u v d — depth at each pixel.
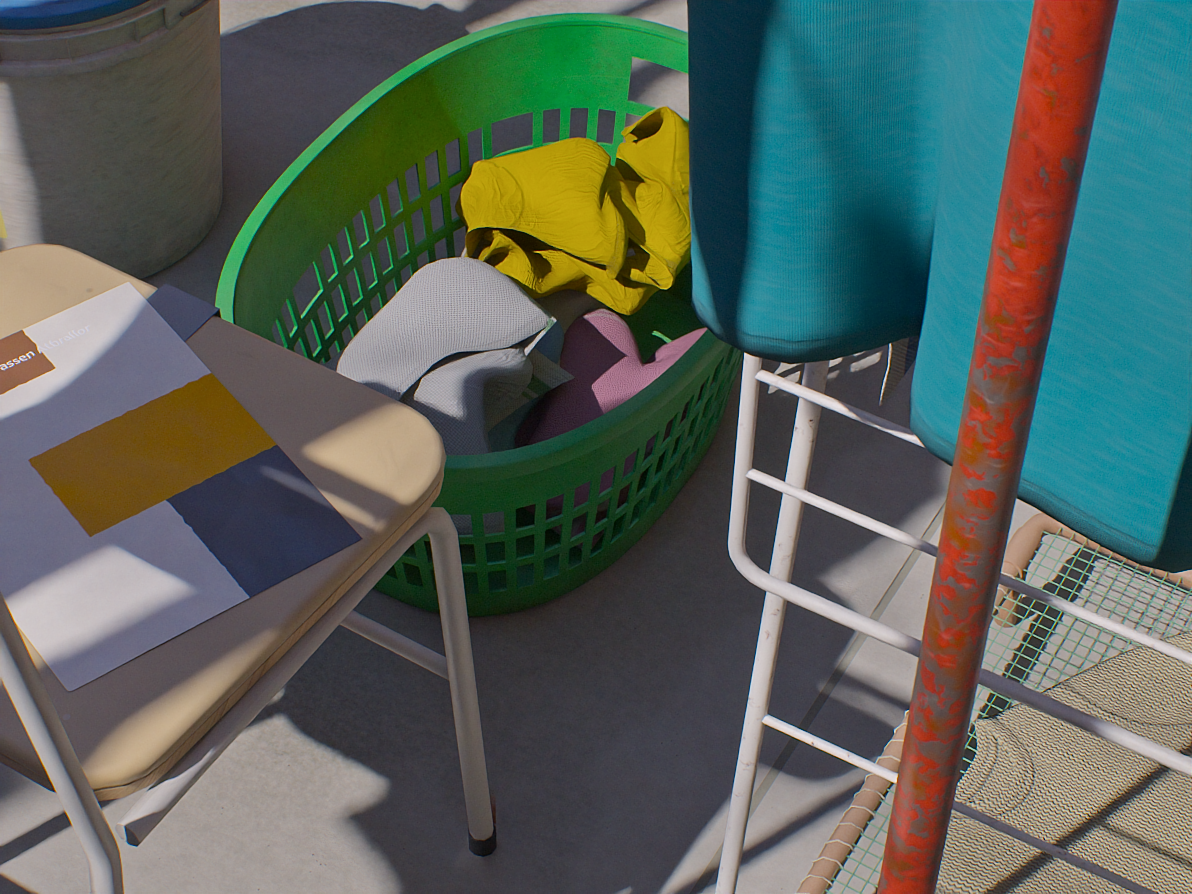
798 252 1.044
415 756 2.057
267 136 2.602
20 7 2.169
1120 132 0.890
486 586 2.109
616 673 2.121
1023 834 1.414
